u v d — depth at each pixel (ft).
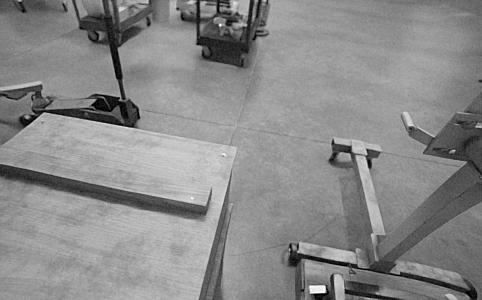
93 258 1.913
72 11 12.818
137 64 9.040
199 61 9.598
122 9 9.657
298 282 3.895
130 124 6.248
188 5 12.030
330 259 4.108
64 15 12.296
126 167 2.588
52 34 10.517
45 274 1.797
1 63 8.386
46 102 6.410
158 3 11.844
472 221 5.262
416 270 4.053
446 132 2.632
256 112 7.496
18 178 2.377
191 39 11.075
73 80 7.984
